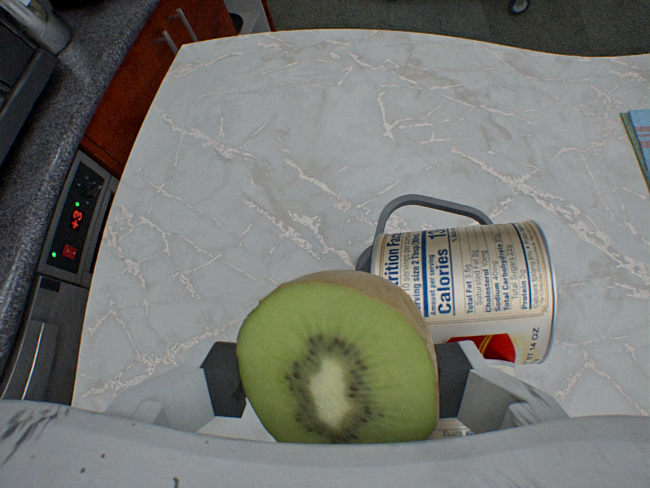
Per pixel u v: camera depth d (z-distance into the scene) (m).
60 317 0.474
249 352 0.083
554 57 0.451
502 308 0.135
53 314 0.458
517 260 0.138
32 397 0.387
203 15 0.783
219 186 0.443
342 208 0.411
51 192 0.398
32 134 0.428
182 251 0.422
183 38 0.723
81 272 0.539
